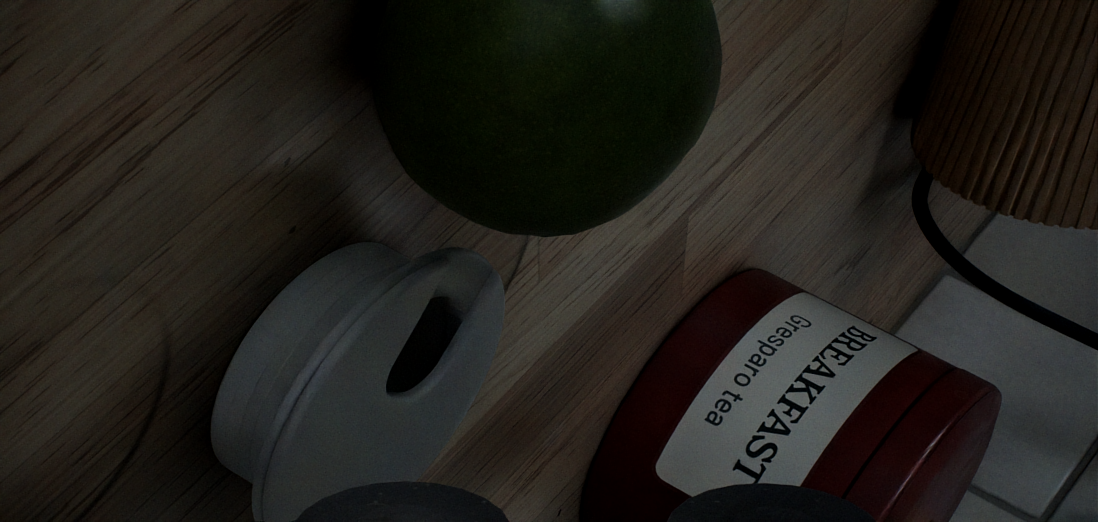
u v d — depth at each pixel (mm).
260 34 323
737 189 576
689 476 582
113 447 355
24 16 272
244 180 344
